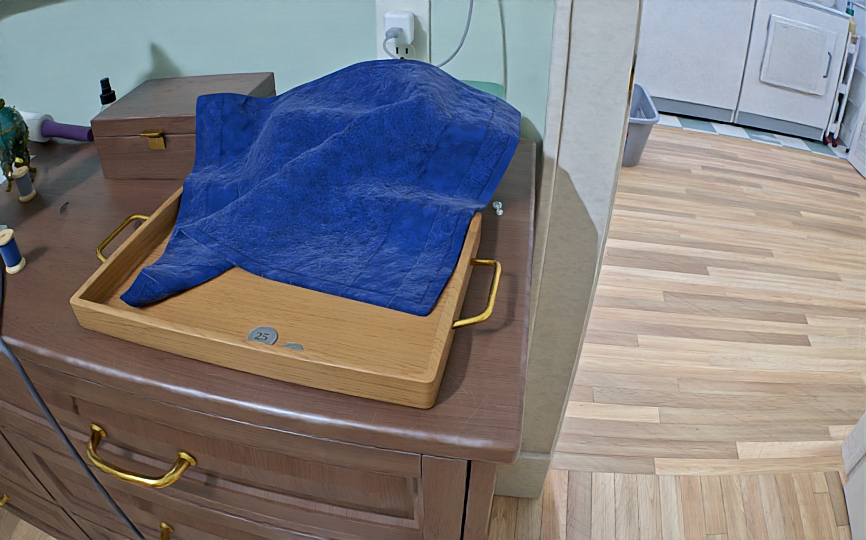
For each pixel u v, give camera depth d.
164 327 0.391
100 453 0.526
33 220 0.575
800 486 1.160
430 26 0.687
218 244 0.494
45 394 0.488
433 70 0.582
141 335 0.405
